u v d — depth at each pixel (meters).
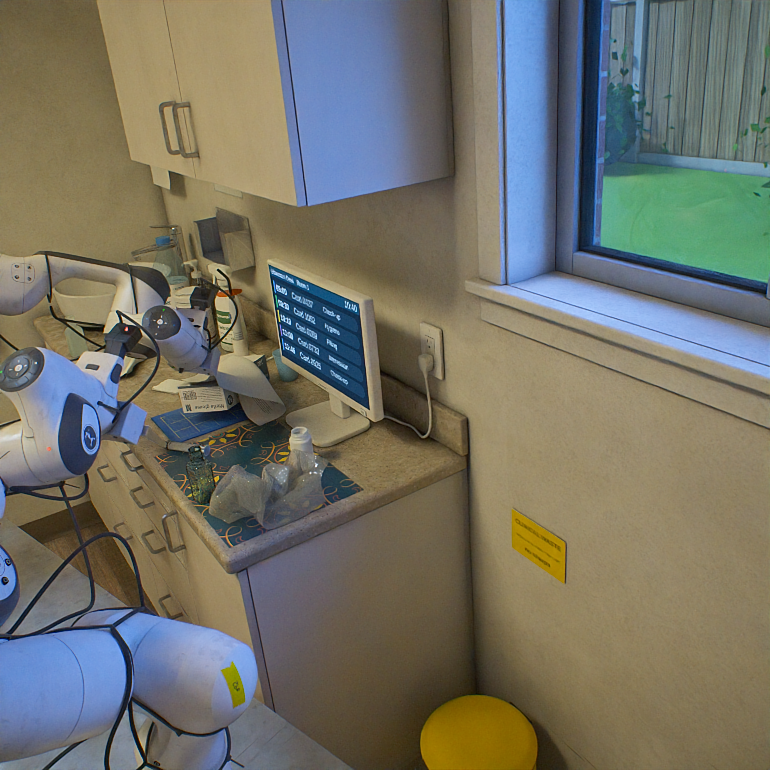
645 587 1.305
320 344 1.713
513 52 1.210
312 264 2.001
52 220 2.702
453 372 1.599
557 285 1.340
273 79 1.178
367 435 1.751
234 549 1.398
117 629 0.876
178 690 0.853
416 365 1.716
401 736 1.834
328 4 1.163
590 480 1.341
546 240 1.383
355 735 1.737
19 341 2.768
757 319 1.105
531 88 1.253
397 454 1.662
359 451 1.687
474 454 1.627
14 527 1.829
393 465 1.622
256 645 1.488
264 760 1.182
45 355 1.005
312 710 1.632
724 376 1.003
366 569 1.589
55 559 1.699
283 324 1.856
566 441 1.363
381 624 1.669
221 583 1.544
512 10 1.184
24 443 0.989
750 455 1.049
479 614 1.818
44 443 0.986
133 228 2.868
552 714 1.679
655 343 1.083
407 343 1.720
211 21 1.301
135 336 1.208
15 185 2.602
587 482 1.349
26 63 2.508
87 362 1.154
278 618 1.496
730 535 1.119
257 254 2.291
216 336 2.396
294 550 1.464
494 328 1.439
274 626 1.496
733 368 0.989
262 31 1.161
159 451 1.762
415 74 1.285
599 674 1.490
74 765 1.202
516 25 1.197
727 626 1.177
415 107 1.306
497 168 1.279
